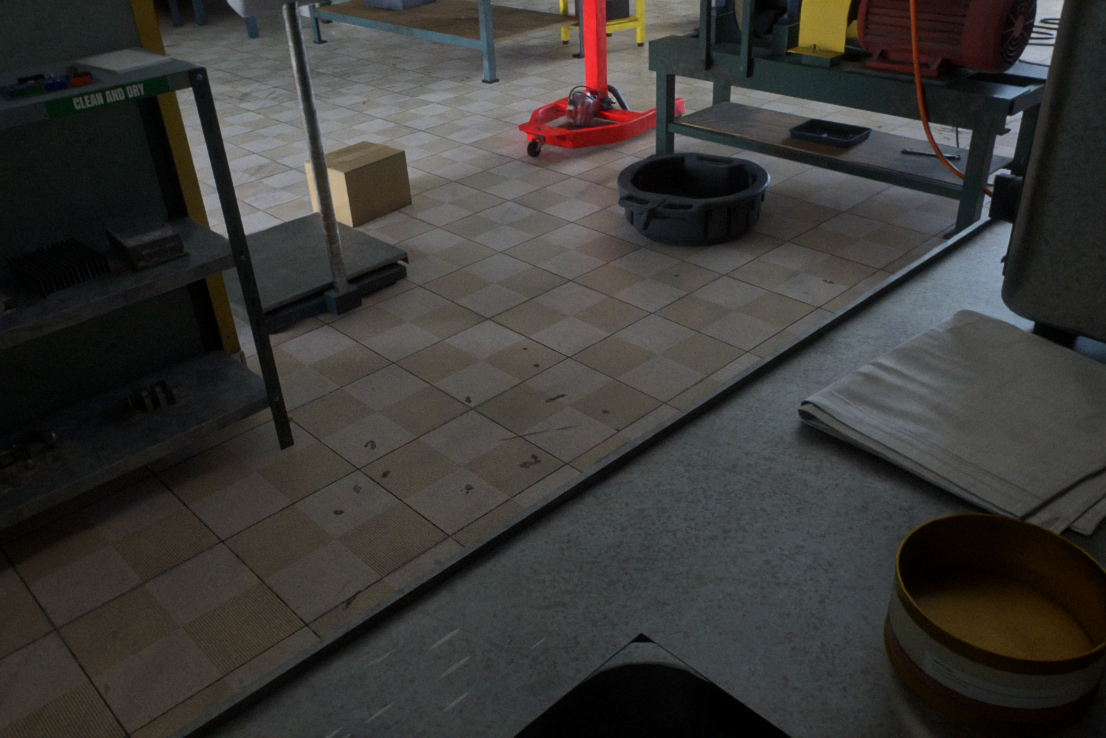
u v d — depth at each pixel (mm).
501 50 5226
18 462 1750
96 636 1587
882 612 412
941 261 709
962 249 725
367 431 2072
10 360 1860
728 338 2344
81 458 1789
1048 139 542
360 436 2057
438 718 376
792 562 442
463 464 1950
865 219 2940
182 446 1859
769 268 2674
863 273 2617
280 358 2372
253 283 1841
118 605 1648
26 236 1802
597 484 499
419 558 1712
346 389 2228
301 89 2241
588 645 405
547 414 2094
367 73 4923
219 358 2099
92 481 1754
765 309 2465
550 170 3481
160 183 1932
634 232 2945
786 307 2468
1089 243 544
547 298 2583
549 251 2853
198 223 1931
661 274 2676
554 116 3951
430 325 2483
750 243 2829
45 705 1467
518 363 2291
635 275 2680
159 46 1849
